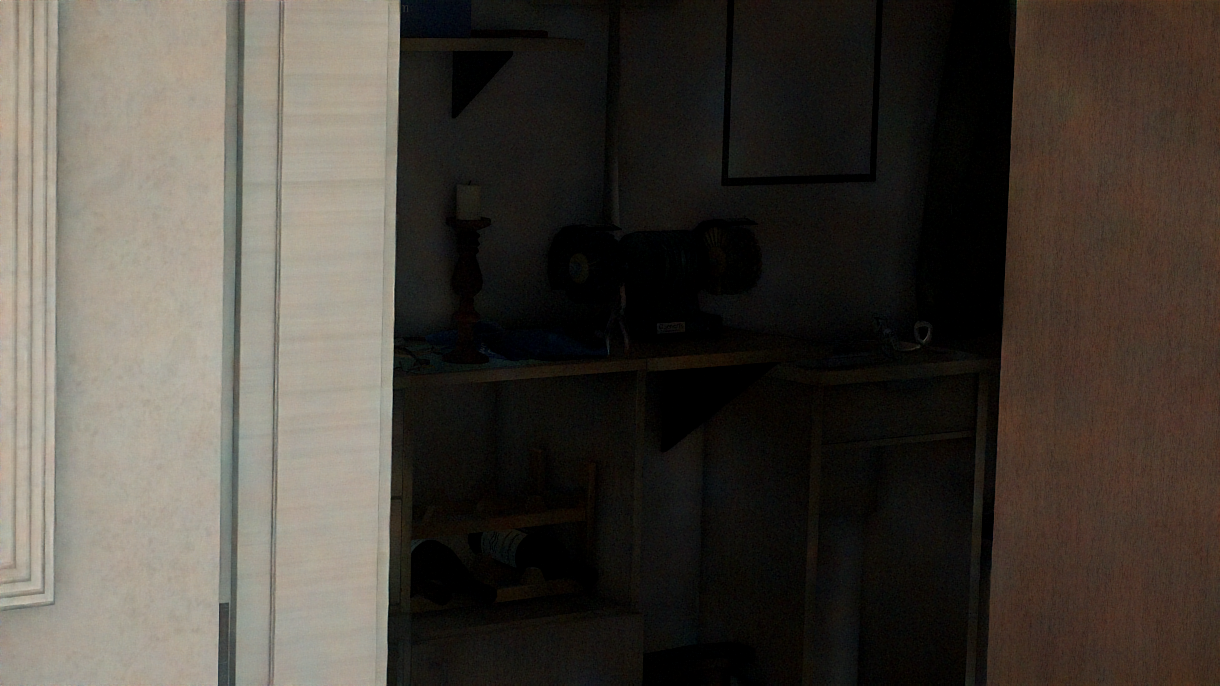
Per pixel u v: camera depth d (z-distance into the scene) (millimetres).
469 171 5240
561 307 5395
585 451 5126
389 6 1939
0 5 1725
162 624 1843
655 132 5478
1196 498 3074
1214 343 3045
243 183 1887
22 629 1785
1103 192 3152
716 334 5300
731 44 5559
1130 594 3152
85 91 1770
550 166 5344
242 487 1912
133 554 1825
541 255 5355
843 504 5809
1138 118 3109
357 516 1962
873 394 5472
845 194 5774
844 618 5901
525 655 4904
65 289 1777
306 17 1896
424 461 5241
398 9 1943
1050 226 3214
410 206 5175
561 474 5183
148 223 1805
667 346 5174
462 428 5282
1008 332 3272
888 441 5508
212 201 1830
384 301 1963
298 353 1921
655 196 5495
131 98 1788
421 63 5155
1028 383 3252
